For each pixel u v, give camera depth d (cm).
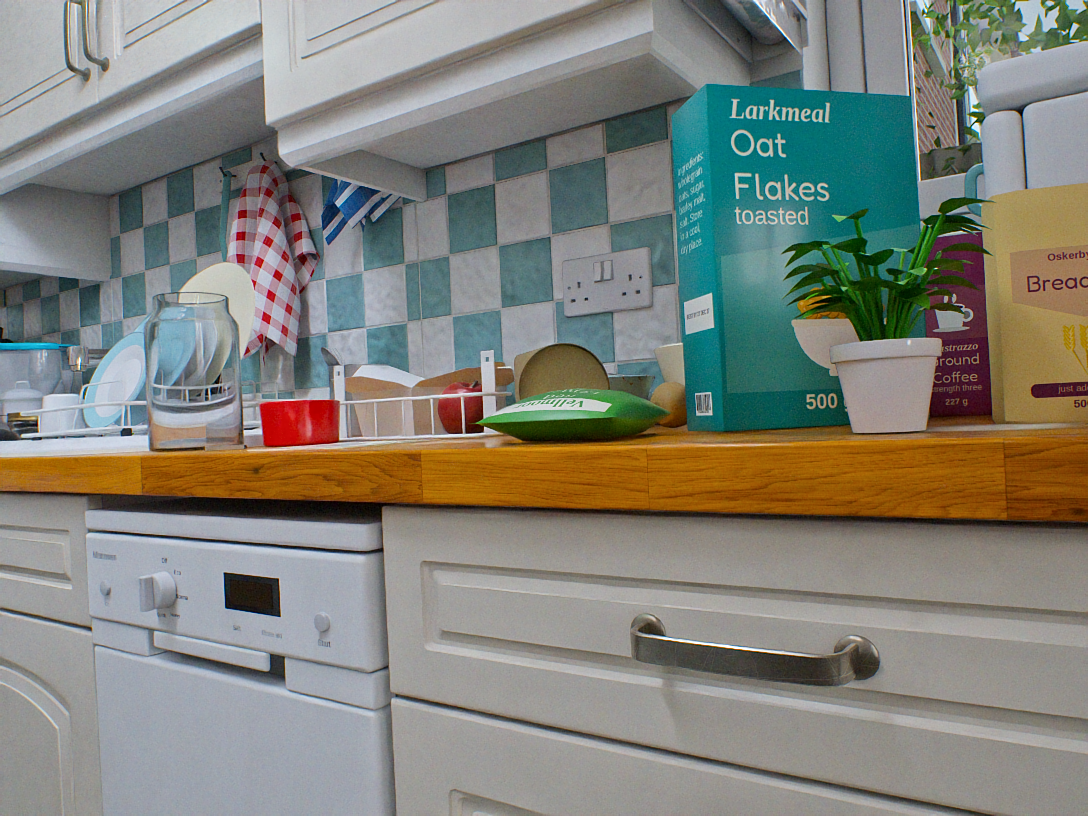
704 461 48.0
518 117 118.0
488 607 59.7
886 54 111.6
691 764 51.0
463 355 136.9
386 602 65.6
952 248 49.6
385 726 66.5
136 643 85.3
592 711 54.9
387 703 66.8
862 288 48.0
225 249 164.4
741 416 64.5
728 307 64.4
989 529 41.5
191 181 179.4
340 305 153.3
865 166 67.6
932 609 43.5
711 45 98.1
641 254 117.0
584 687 55.2
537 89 95.0
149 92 137.1
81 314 207.0
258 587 72.8
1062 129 61.5
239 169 167.2
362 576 65.7
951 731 42.7
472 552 60.4
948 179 107.6
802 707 47.2
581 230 123.9
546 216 127.1
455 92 99.7
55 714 97.5
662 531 51.7
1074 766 39.5
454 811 62.2
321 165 121.7
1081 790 39.3
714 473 47.6
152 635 84.9
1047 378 51.4
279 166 160.1
